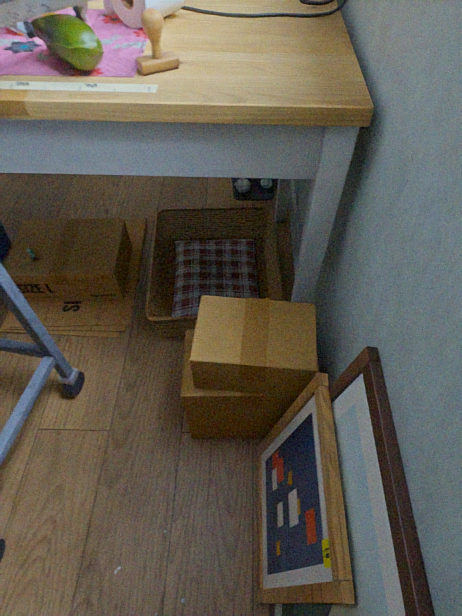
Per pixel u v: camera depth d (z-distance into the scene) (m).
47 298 1.263
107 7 0.724
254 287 1.284
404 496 0.456
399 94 0.516
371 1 0.640
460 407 0.359
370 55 0.639
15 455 1.014
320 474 0.637
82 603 0.838
